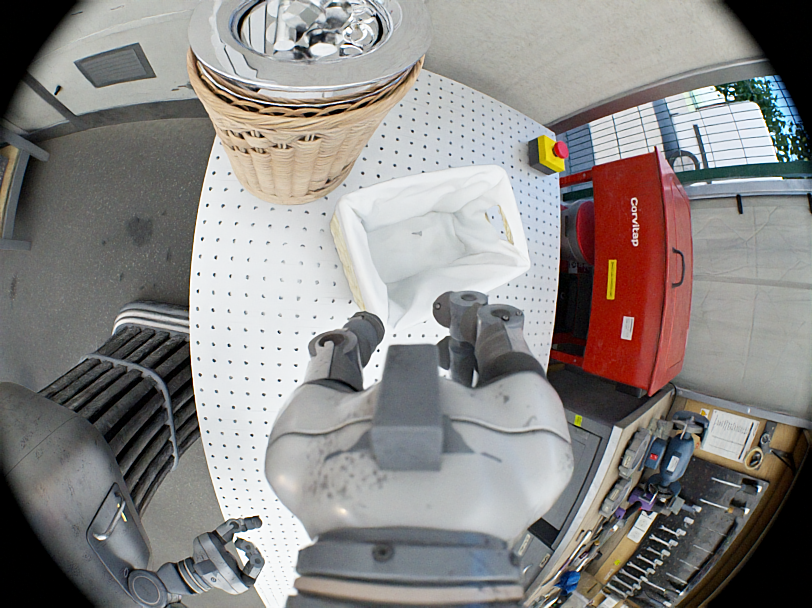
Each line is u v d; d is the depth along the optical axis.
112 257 0.727
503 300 0.539
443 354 0.165
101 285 0.708
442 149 0.467
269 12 0.117
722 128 1.582
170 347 0.604
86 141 0.565
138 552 0.152
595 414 0.793
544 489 0.059
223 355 0.358
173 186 0.820
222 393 0.358
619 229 0.725
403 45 0.147
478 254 0.412
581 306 1.448
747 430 0.372
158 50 0.367
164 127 0.757
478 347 0.119
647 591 0.396
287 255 0.387
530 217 0.556
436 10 0.414
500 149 0.517
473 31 0.468
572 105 0.667
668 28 0.195
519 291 0.554
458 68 0.631
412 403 0.056
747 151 1.273
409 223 0.435
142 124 0.703
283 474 0.068
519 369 0.090
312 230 0.398
